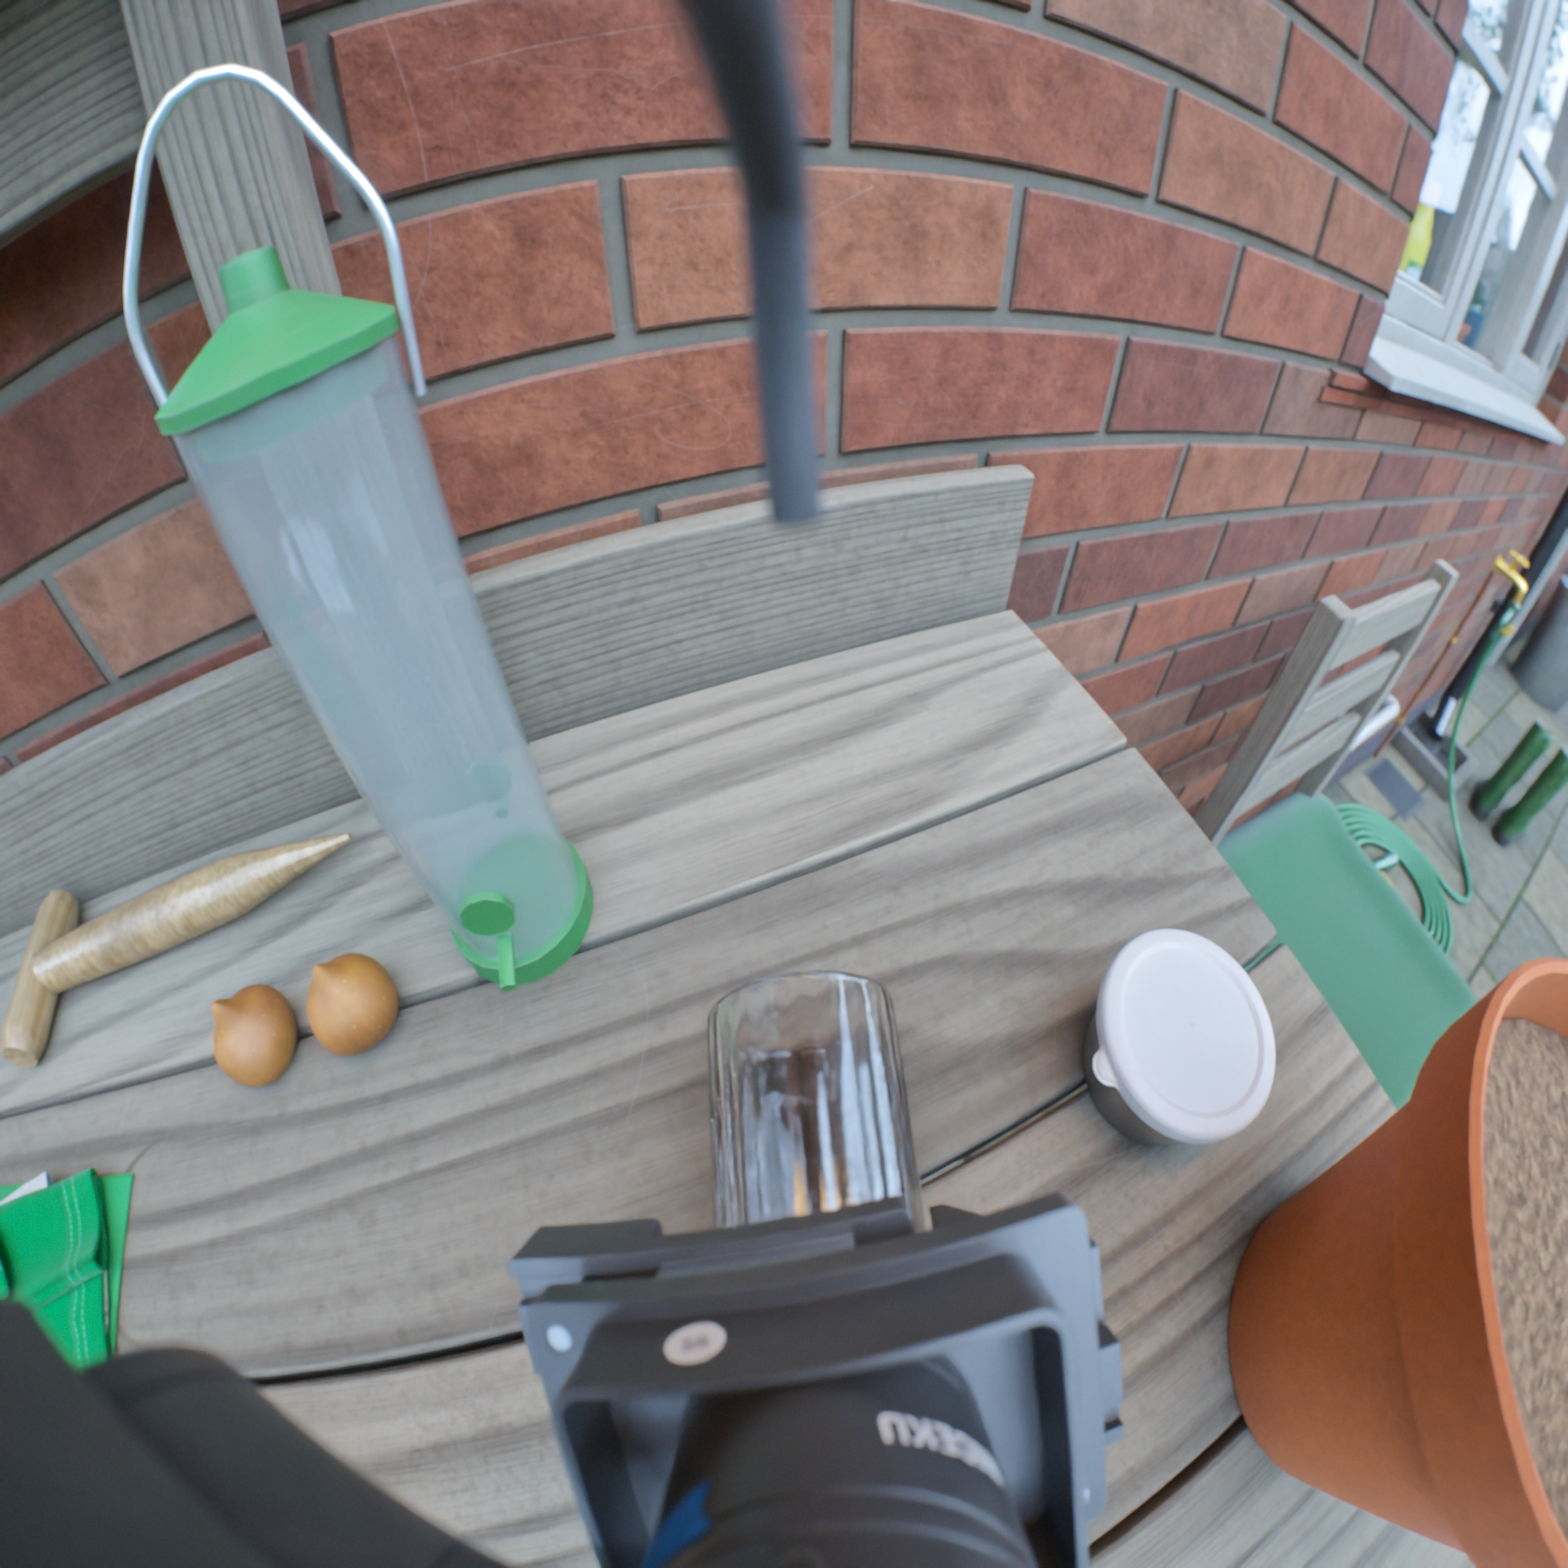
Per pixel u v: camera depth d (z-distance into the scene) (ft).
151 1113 0.616
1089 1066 0.694
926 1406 0.226
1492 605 4.188
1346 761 4.591
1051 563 1.493
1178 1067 0.591
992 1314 0.245
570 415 0.877
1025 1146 0.671
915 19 0.621
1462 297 1.562
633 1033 0.767
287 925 0.840
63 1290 0.397
